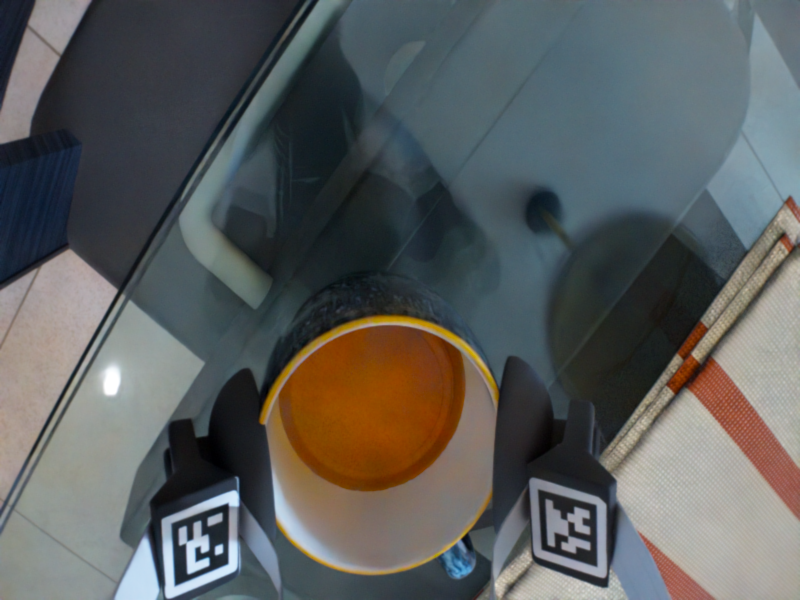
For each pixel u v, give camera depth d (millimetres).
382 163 261
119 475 1087
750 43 928
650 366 880
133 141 460
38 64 848
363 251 273
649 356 891
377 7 452
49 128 448
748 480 256
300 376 190
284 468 189
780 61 983
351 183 269
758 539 271
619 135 506
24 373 1001
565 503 143
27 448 1047
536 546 152
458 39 251
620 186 521
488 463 182
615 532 141
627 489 249
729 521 263
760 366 237
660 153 516
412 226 272
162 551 136
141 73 445
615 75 489
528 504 155
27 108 866
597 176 516
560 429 173
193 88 454
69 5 828
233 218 490
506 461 162
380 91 473
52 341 989
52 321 978
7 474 1059
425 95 255
